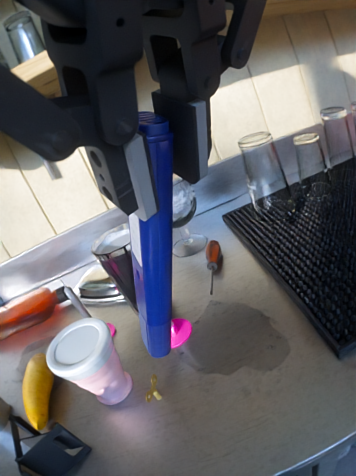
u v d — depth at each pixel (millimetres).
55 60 76
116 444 305
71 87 83
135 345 445
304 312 366
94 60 62
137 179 100
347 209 501
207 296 479
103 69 63
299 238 493
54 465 271
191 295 496
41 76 347
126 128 81
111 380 342
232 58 95
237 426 278
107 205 714
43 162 620
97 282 573
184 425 302
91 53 61
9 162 616
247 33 91
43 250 703
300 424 251
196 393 335
